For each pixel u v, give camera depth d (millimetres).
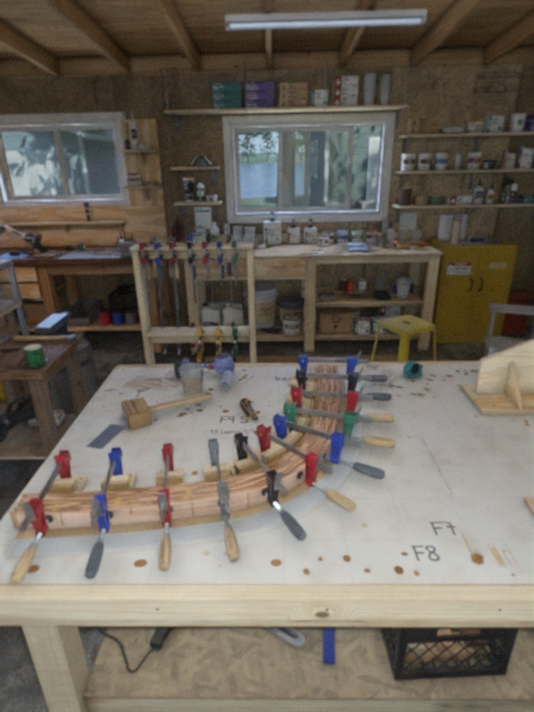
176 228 4460
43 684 1274
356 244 4129
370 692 1332
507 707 1343
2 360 2337
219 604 1006
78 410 2759
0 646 1756
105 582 1046
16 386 2741
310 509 1250
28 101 4115
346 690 1338
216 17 3210
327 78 4007
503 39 3614
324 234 4395
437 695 1321
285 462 1358
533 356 1733
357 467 1345
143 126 4165
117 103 4110
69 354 2586
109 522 1159
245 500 1248
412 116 4110
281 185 4416
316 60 3974
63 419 2767
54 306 4232
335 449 1373
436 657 1329
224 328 3191
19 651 1736
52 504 1208
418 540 1142
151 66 4012
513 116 3938
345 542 1141
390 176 4296
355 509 1247
